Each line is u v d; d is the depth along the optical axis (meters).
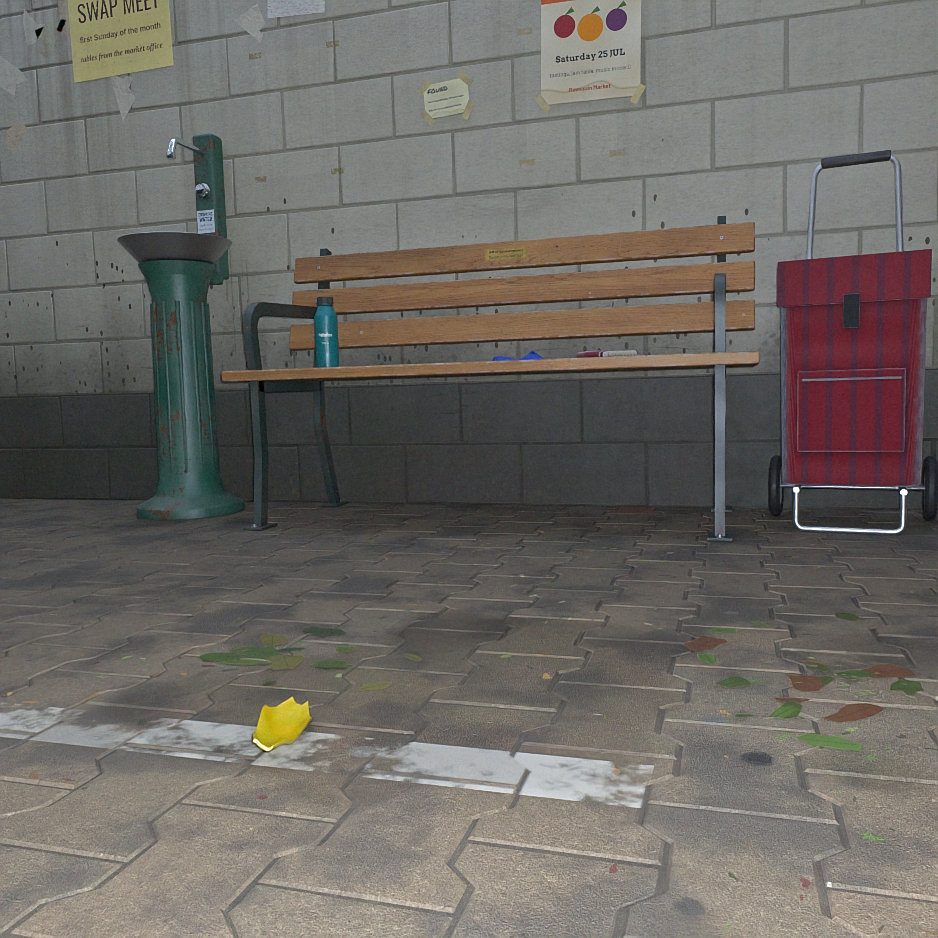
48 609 1.562
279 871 0.679
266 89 2.916
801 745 0.887
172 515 2.675
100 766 0.889
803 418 2.139
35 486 3.358
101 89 3.101
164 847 0.720
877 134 2.400
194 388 2.737
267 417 3.032
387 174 2.822
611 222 2.632
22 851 0.720
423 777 0.841
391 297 2.712
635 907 0.619
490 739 0.926
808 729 0.929
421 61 2.753
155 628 1.410
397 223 2.833
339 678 1.139
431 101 2.748
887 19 2.366
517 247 2.611
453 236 2.779
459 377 2.819
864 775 0.818
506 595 1.569
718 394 2.064
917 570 1.683
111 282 3.168
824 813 0.746
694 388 2.608
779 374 2.539
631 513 2.554
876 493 2.491
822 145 2.443
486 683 1.100
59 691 1.115
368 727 0.967
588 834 0.722
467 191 2.751
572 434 2.725
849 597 1.490
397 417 2.896
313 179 2.899
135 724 0.994
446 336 2.641
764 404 2.555
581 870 0.671
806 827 0.723
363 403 2.927
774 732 0.922
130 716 1.020
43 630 1.417
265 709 0.956
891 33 2.367
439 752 0.892
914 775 0.813
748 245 2.413
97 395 3.238
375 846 0.712
